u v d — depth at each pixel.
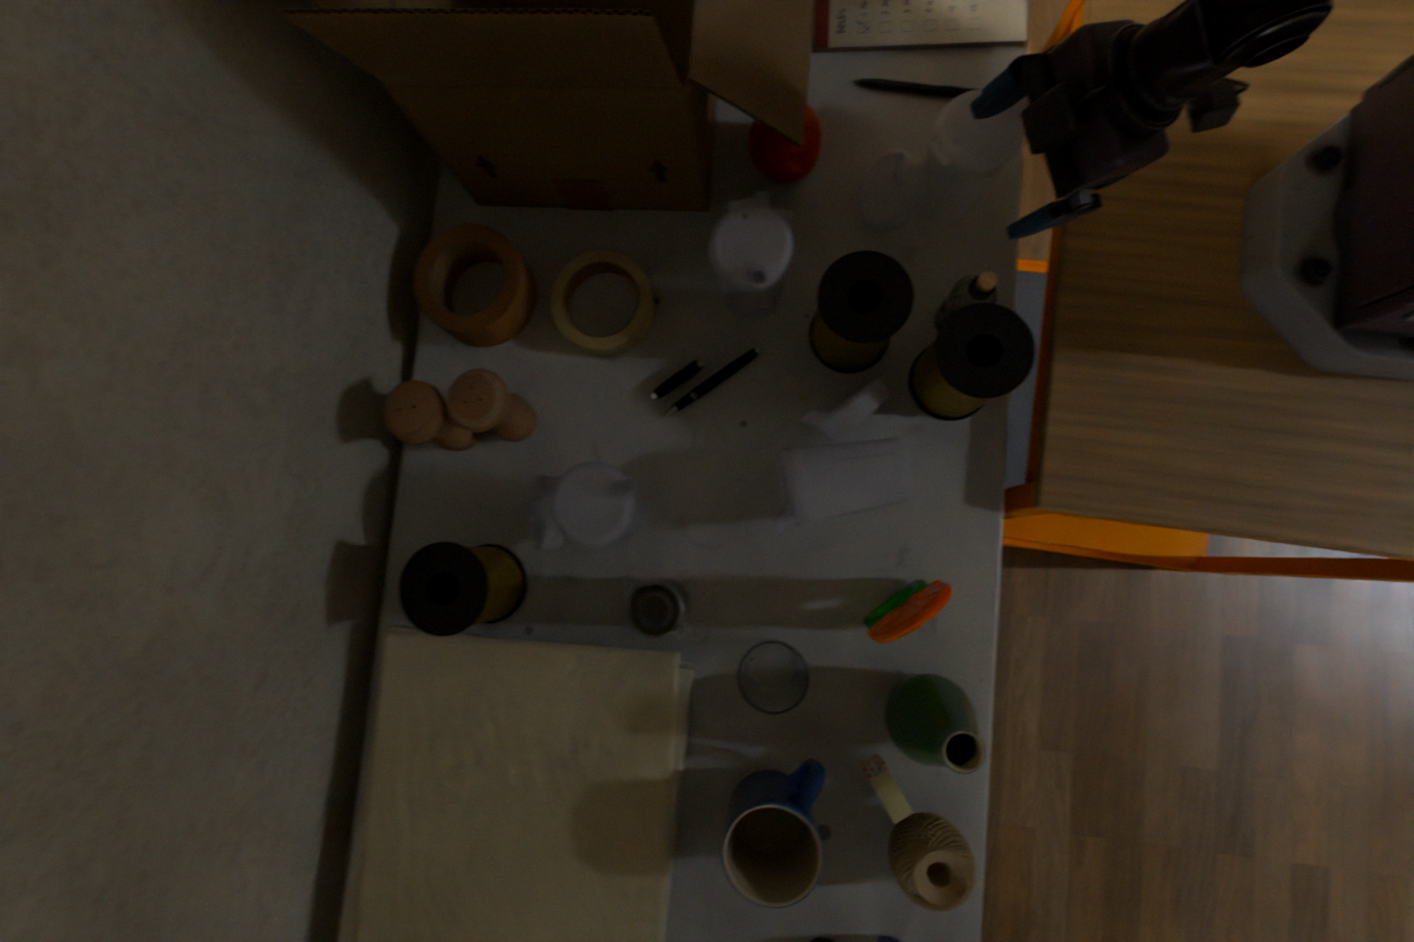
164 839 0.475
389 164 0.673
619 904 0.607
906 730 0.553
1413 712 1.250
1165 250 0.624
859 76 0.697
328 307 0.600
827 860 0.628
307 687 0.616
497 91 0.532
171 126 0.434
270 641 0.563
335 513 0.635
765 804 0.547
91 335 0.394
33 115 0.355
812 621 0.650
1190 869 1.260
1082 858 1.280
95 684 0.415
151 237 0.427
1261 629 1.288
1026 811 1.297
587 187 0.664
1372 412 0.593
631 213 0.707
